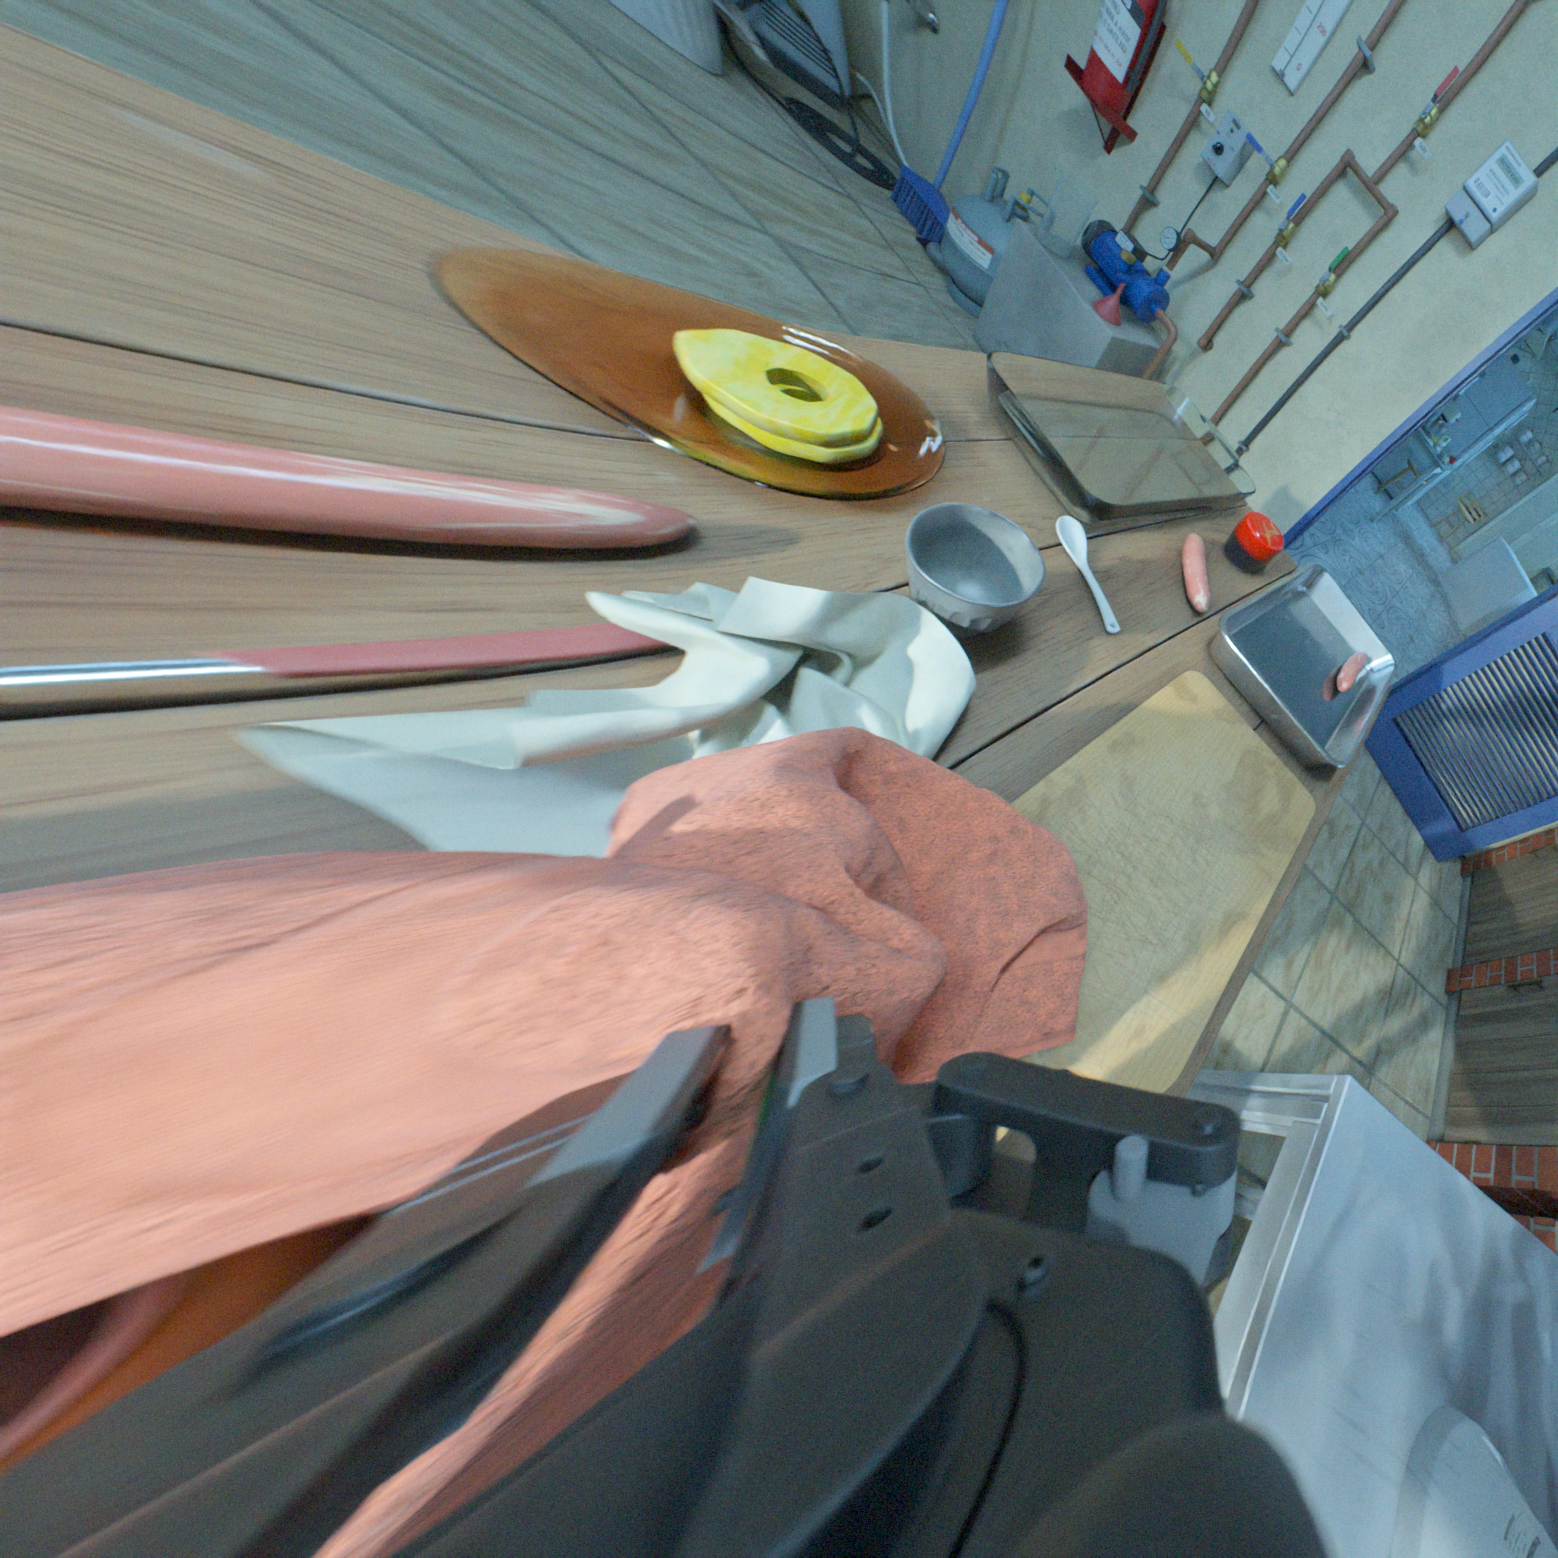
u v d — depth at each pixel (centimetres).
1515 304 124.1
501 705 15.5
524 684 15.9
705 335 22.9
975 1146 6.5
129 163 17.8
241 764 13.4
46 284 15.9
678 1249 6.5
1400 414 148.6
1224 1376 21.1
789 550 24.3
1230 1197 6.5
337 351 17.6
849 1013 9.4
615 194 80.6
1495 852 215.1
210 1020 6.7
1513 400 409.0
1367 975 144.0
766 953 7.7
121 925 7.5
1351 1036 127.3
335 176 20.0
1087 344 128.5
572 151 80.0
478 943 7.1
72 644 13.4
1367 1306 26.2
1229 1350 21.9
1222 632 47.6
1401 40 100.1
